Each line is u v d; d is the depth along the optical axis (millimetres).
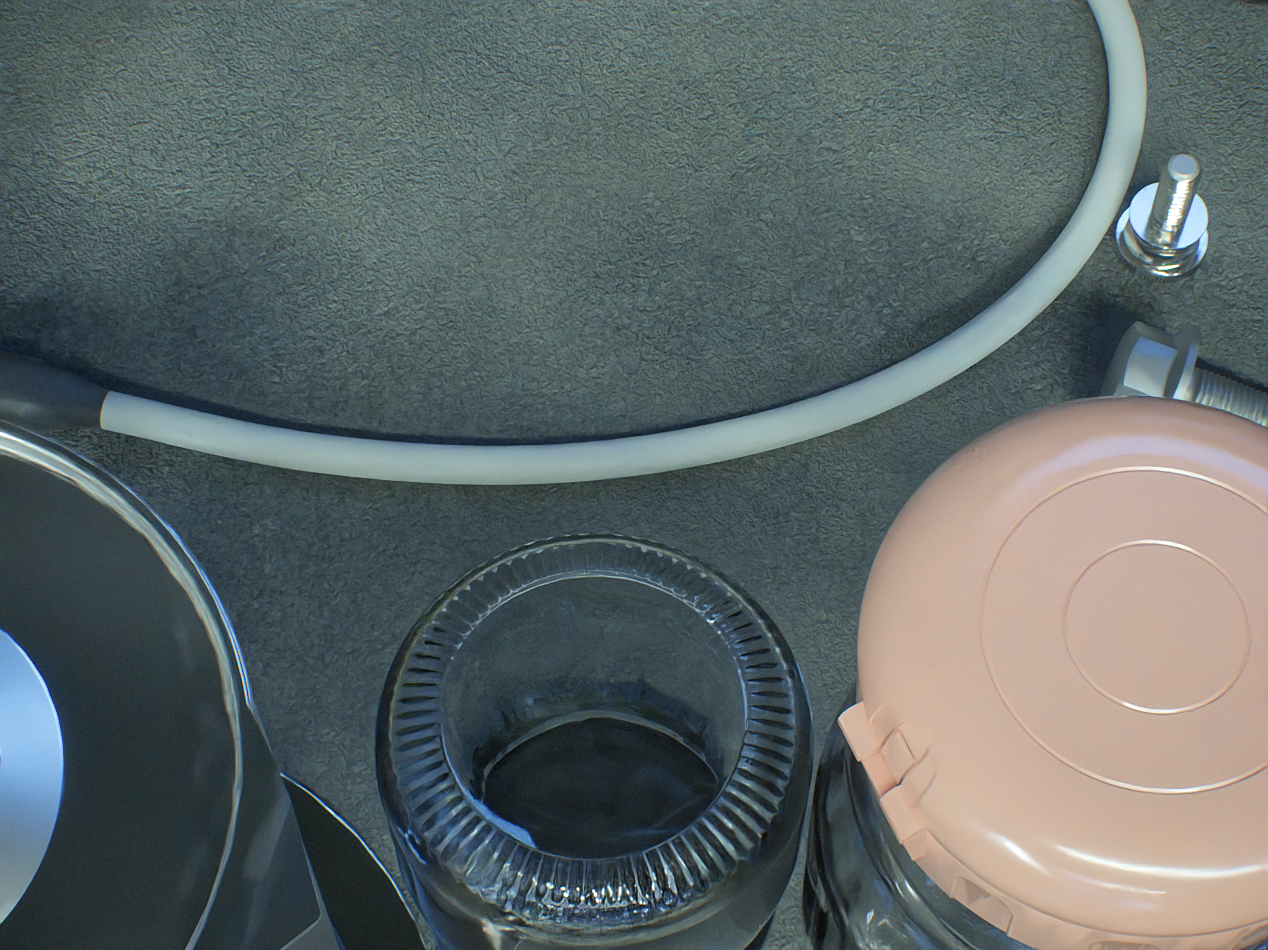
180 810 372
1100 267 593
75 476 392
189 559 383
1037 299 581
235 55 616
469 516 568
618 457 565
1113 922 379
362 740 547
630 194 600
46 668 381
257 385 581
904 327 587
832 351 584
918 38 618
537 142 606
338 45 617
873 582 398
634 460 565
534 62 615
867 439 575
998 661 386
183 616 384
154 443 575
